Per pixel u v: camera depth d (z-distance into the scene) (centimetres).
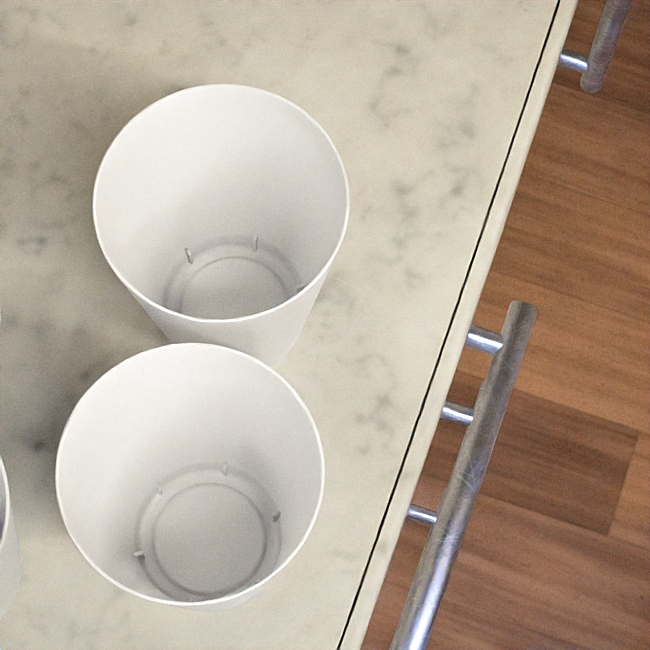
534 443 152.3
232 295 61.2
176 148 54.9
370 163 63.0
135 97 63.8
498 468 151.6
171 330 53.8
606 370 154.4
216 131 54.7
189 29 64.6
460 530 69.5
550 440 152.4
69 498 49.6
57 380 60.5
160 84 63.9
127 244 55.3
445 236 62.2
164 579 58.2
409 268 61.8
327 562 58.6
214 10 64.9
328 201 54.1
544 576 148.7
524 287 156.7
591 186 159.8
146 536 58.7
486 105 63.7
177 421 54.9
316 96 63.8
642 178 160.1
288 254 60.6
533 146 161.0
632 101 162.5
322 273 50.6
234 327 51.0
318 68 64.2
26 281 61.6
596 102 162.4
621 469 151.7
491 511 150.5
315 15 64.8
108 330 61.0
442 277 61.7
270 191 57.7
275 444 54.1
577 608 147.9
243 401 52.9
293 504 54.9
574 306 156.2
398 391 60.4
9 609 58.0
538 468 151.7
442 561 69.0
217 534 58.6
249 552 58.4
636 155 160.8
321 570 58.5
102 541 52.5
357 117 63.6
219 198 58.7
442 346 60.9
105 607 58.0
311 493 50.7
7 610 58.0
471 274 61.7
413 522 150.1
